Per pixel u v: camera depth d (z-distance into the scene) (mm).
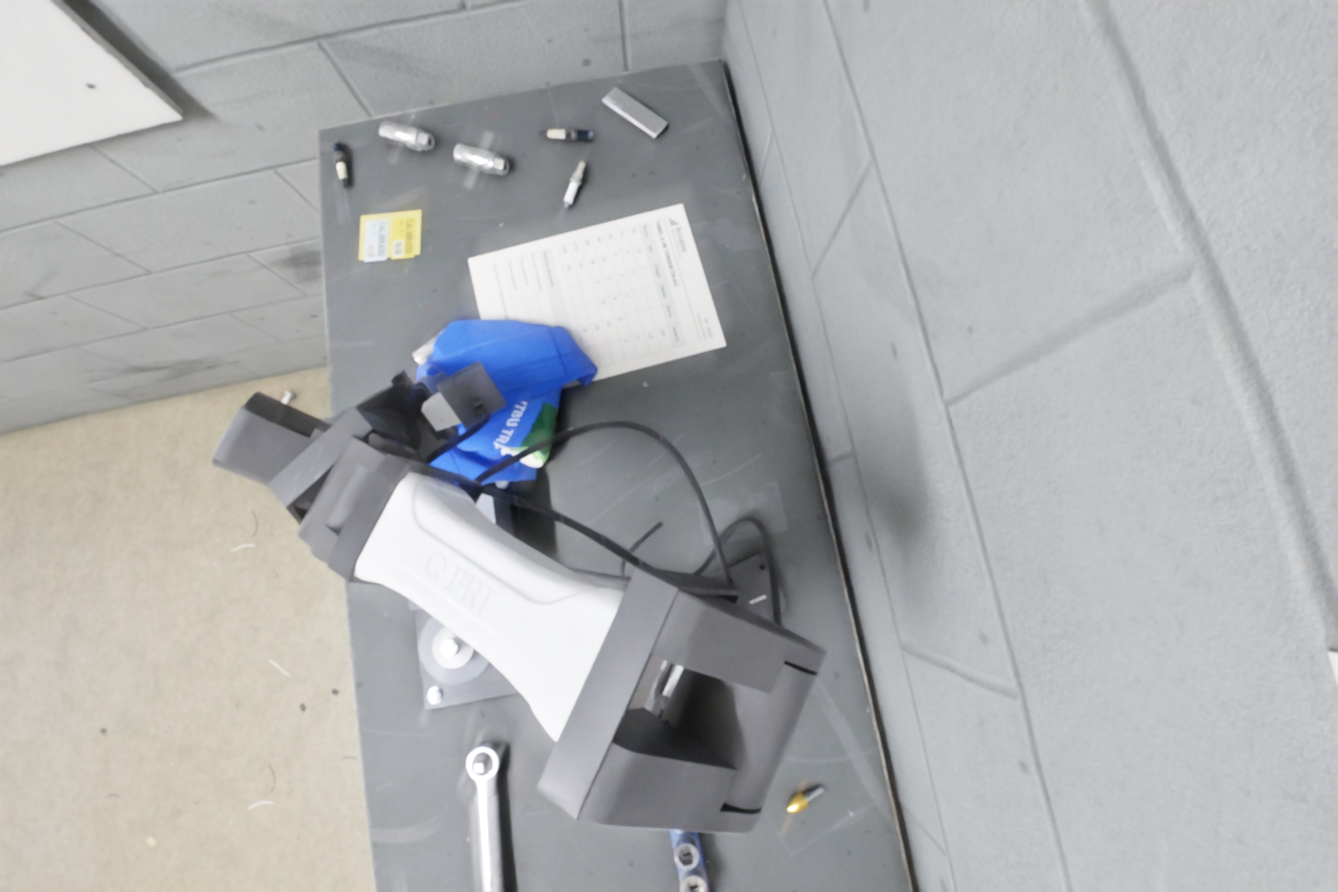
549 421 658
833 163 495
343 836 1421
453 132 761
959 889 500
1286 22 147
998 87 271
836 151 483
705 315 712
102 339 1240
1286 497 175
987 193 297
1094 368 247
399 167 752
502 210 740
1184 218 192
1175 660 230
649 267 723
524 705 632
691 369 700
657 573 223
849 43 418
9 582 1534
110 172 799
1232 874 215
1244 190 170
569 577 255
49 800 1431
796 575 656
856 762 621
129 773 1445
